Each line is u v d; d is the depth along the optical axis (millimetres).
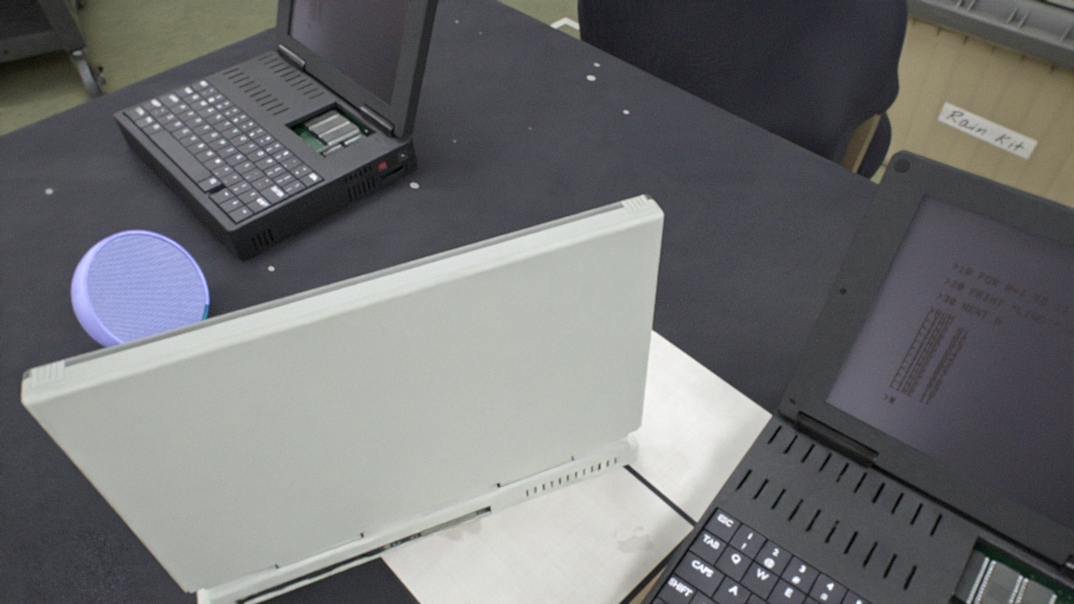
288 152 778
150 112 830
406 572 522
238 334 352
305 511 457
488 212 769
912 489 511
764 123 959
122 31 2543
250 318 358
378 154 774
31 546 545
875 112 903
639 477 565
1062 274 435
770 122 952
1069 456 458
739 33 953
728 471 567
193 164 768
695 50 1004
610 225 393
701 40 993
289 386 383
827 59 880
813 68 894
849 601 464
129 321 614
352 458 440
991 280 456
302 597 515
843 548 487
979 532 492
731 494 513
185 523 424
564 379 464
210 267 726
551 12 2570
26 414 620
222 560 460
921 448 505
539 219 760
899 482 515
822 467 561
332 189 755
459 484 499
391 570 523
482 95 908
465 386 433
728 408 604
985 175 1810
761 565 481
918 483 508
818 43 884
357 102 820
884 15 847
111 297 608
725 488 516
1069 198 1705
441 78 934
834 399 528
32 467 587
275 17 2588
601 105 887
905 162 460
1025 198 432
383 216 769
